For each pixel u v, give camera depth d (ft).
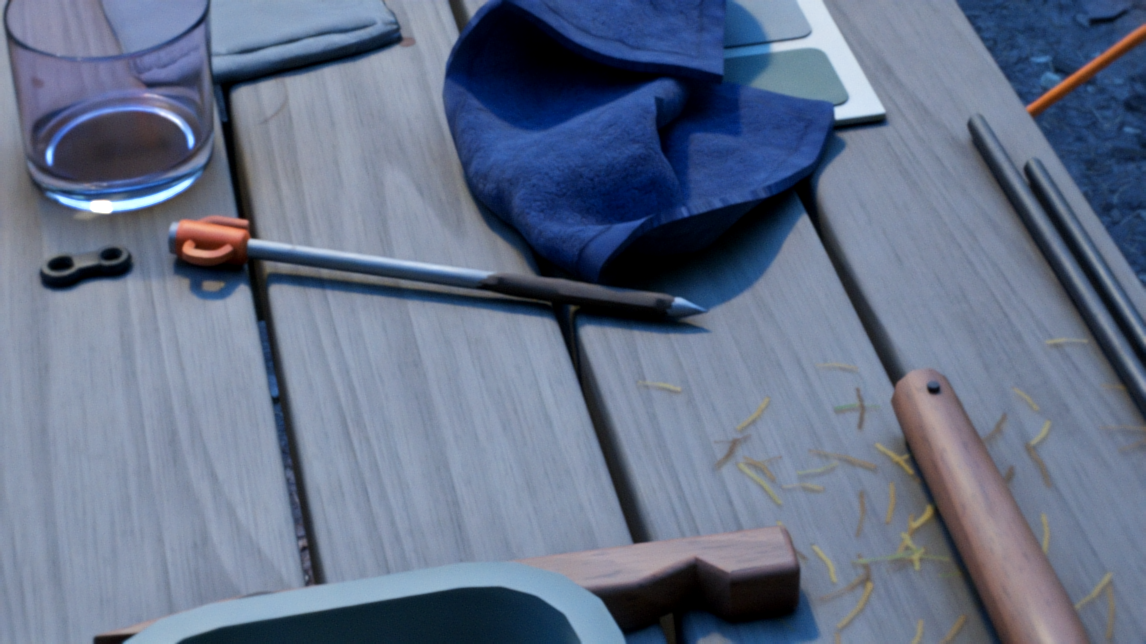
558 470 3.389
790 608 3.155
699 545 3.168
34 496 3.368
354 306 3.689
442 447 3.432
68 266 3.777
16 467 3.416
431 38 4.282
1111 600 3.163
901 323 3.633
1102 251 3.761
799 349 3.588
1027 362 3.555
